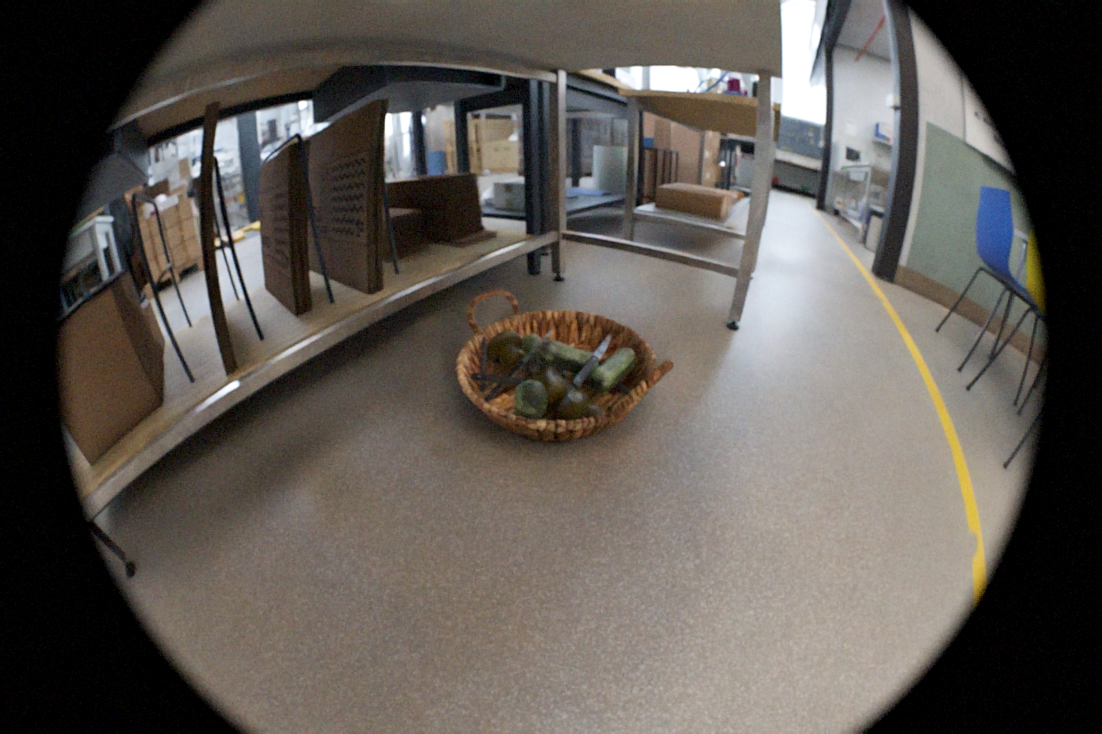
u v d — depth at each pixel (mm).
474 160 6439
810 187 7154
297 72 609
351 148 719
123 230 1335
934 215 1126
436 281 812
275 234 736
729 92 959
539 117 1203
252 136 3756
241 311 811
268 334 673
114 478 208
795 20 4752
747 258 849
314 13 238
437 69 816
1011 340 846
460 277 874
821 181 4323
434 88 822
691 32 443
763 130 653
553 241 1169
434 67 804
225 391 439
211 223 412
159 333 610
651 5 353
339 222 839
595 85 1409
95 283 1123
